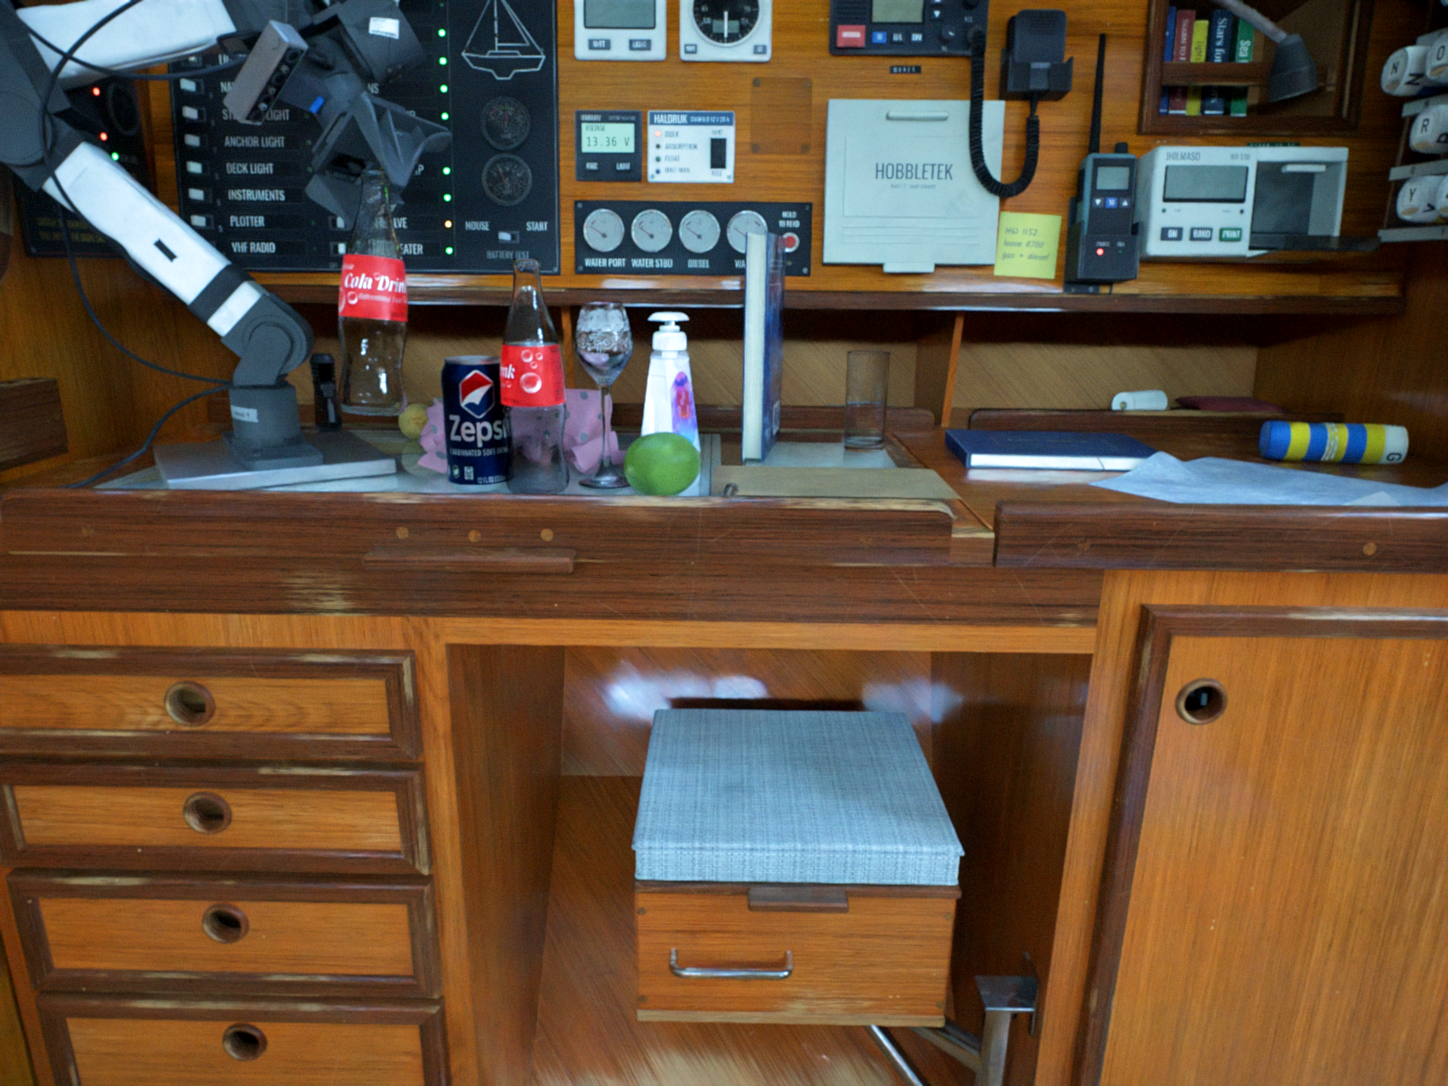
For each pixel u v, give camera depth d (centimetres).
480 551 77.0
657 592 81.4
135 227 88.2
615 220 115.7
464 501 77.3
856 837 96.1
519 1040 117.0
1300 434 106.8
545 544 78.2
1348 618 79.0
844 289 117.1
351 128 84.3
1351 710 82.2
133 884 88.5
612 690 146.3
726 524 77.5
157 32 84.5
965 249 113.3
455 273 117.2
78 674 82.5
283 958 91.4
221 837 87.6
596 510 77.3
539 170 115.0
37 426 92.0
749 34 110.8
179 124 114.7
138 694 83.5
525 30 112.3
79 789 86.4
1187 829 85.8
